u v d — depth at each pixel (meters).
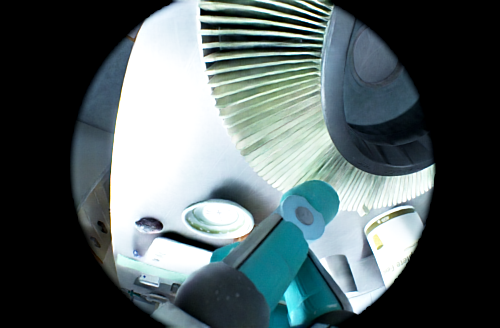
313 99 0.081
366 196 0.120
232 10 0.055
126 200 0.217
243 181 0.189
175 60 0.105
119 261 0.442
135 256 0.369
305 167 0.102
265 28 0.078
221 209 0.213
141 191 0.202
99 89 0.899
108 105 0.983
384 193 0.119
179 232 0.279
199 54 0.104
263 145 0.088
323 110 0.068
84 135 0.990
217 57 0.058
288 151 0.097
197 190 0.200
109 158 0.985
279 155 0.094
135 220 0.256
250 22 0.054
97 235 0.944
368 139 0.102
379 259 0.226
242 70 0.078
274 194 0.206
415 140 0.096
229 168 0.175
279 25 0.055
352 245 0.332
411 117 0.110
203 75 0.113
